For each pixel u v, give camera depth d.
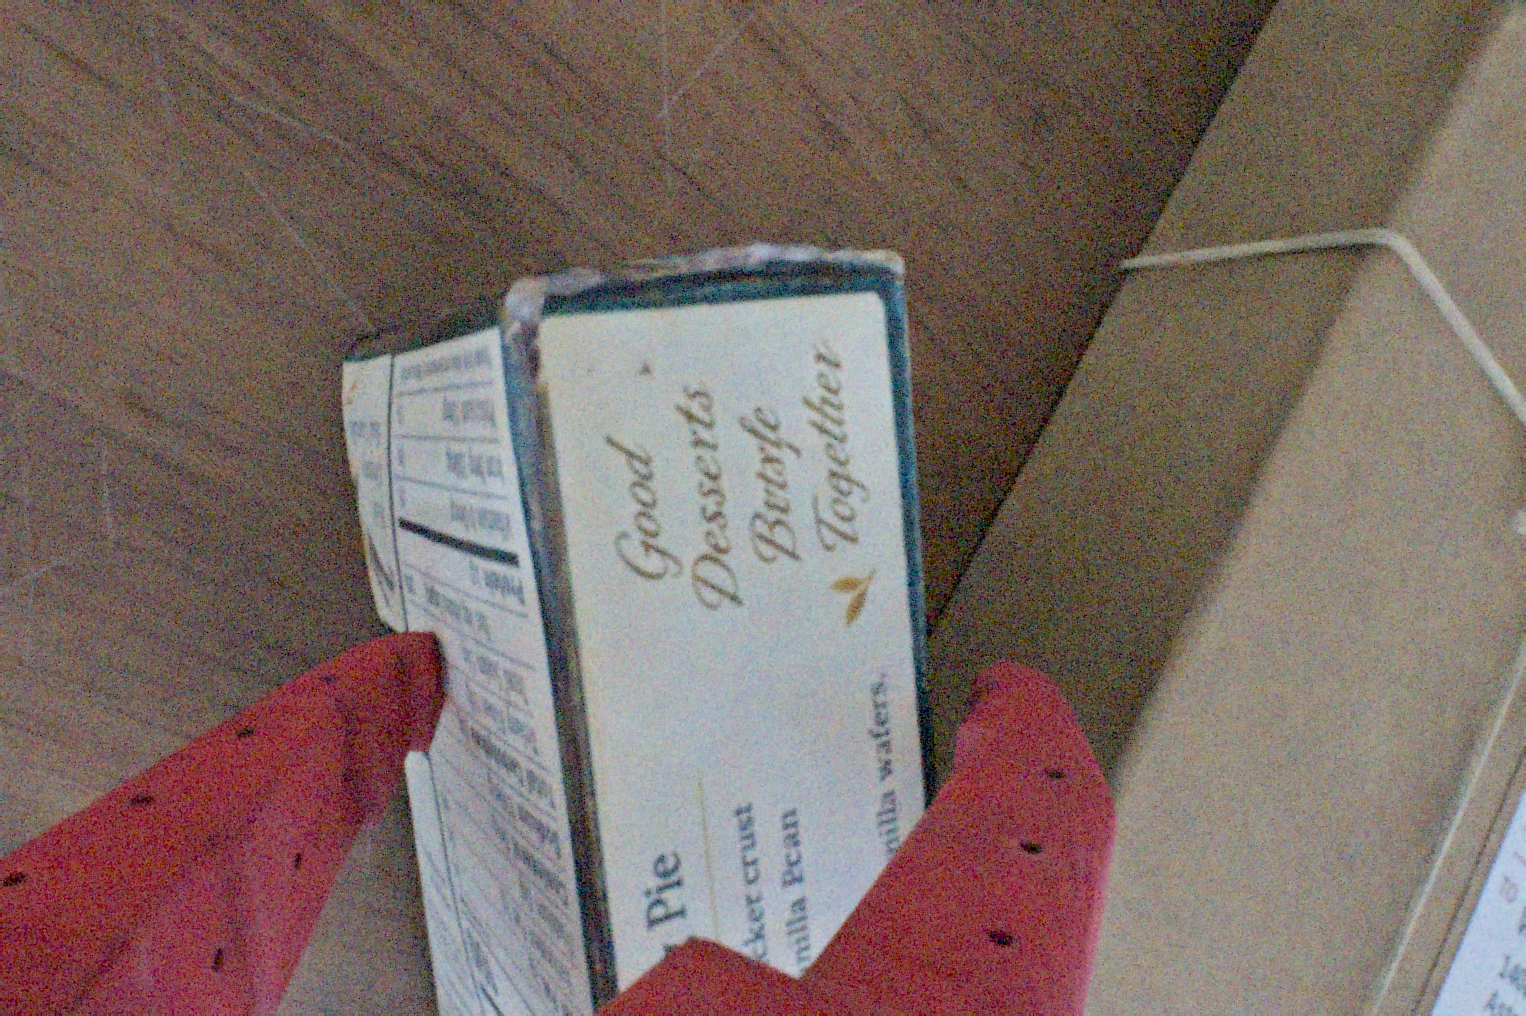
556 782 0.087
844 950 0.066
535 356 0.081
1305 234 0.191
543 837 0.092
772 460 0.090
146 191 0.143
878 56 0.193
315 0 0.151
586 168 0.170
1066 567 0.190
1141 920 0.163
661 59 0.175
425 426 0.107
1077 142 0.216
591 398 0.083
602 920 0.086
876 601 0.094
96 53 0.140
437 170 0.160
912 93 0.197
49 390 0.140
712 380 0.088
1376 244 0.178
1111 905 0.159
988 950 0.067
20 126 0.137
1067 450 0.208
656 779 0.087
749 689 0.090
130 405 0.145
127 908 0.070
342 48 0.153
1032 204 0.212
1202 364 0.192
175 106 0.144
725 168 0.181
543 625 0.084
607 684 0.085
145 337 0.145
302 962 0.161
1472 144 0.184
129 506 0.146
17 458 0.139
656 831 0.087
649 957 0.088
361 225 0.156
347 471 0.158
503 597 0.090
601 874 0.085
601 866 0.085
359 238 0.156
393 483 0.123
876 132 0.194
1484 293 0.189
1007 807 0.081
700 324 0.087
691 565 0.087
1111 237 0.222
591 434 0.083
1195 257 0.206
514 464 0.083
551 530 0.082
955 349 0.206
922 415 0.204
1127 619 0.174
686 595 0.087
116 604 0.146
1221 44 0.232
